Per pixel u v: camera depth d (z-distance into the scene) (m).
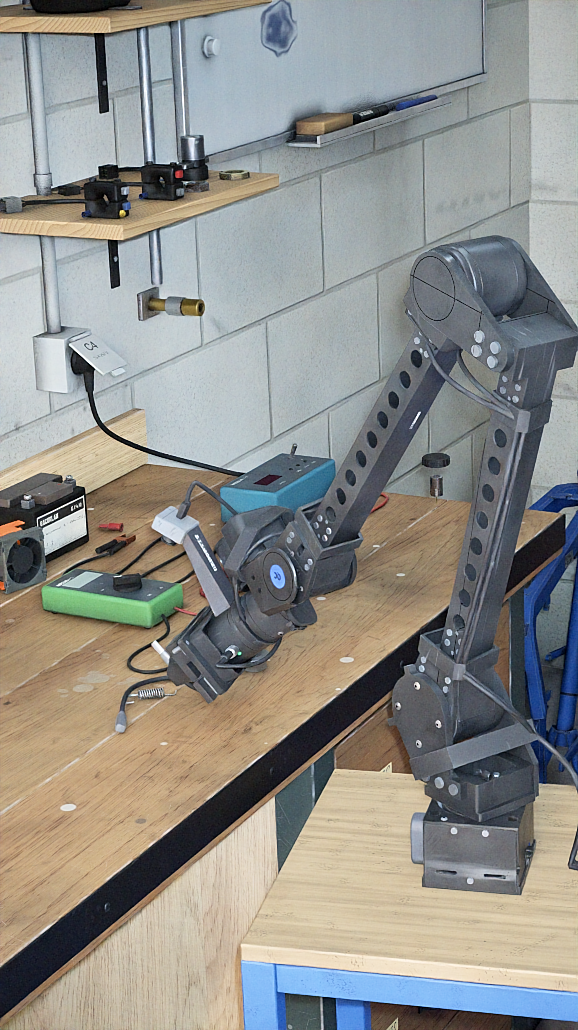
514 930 1.828
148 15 2.498
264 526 2.094
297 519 2.013
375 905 1.879
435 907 1.872
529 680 3.422
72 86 2.797
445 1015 2.693
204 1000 2.506
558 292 4.288
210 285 3.176
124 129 2.920
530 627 3.395
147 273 3.015
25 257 2.747
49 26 2.467
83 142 2.835
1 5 2.640
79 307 2.872
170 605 2.431
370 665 2.282
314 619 2.118
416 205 3.788
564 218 4.236
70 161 2.813
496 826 1.871
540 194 4.245
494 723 1.921
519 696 2.797
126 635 2.395
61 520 2.652
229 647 2.122
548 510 3.768
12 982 1.721
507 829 1.869
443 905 1.874
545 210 4.250
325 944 1.818
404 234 3.758
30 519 2.603
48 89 2.750
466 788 1.879
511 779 1.892
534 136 4.215
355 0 3.455
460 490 4.115
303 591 2.026
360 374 3.665
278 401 3.409
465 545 1.836
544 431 4.394
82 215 2.547
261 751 2.082
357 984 1.808
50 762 2.077
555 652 3.889
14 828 1.942
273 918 1.864
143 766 2.059
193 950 2.491
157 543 2.698
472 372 4.101
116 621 2.420
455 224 3.950
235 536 2.107
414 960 1.787
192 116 3.046
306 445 3.514
